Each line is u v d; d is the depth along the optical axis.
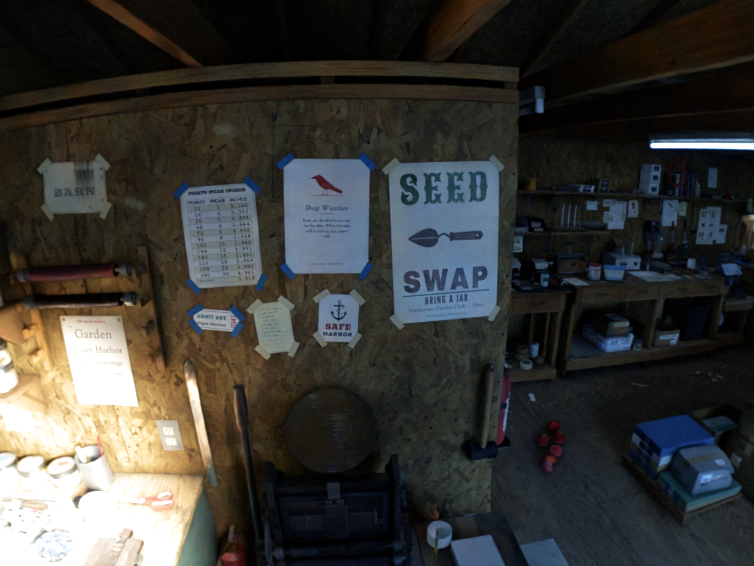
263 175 1.049
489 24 2.585
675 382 3.431
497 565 0.905
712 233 4.119
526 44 2.799
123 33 2.322
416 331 1.213
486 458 1.373
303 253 1.115
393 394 1.262
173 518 1.067
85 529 0.976
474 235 1.153
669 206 3.966
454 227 1.141
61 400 1.150
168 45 0.756
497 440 1.528
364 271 1.146
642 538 1.873
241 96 0.994
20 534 0.916
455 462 1.362
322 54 2.875
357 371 1.227
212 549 1.257
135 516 1.055
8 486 1.082
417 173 1.090
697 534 1.822
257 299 1.134
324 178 1.068
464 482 1.392
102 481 1.131
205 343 1.153
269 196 1.066
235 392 1.075
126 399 1.168
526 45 2.811
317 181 1.068
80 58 2.469
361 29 2.618
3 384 0.989
